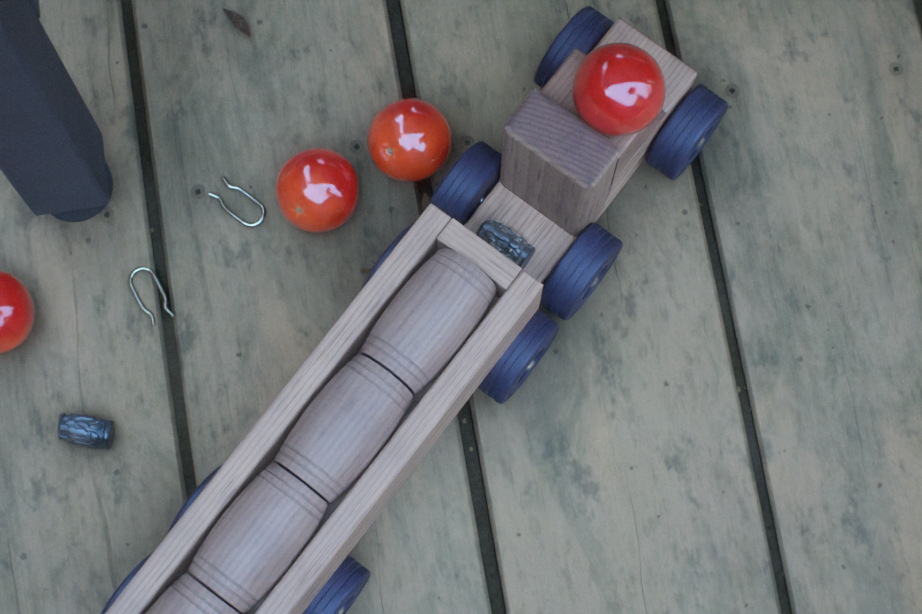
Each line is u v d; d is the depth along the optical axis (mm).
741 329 994
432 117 978
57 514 968
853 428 982
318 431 868
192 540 867
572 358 990
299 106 1022
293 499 862
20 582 960
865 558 966
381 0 1037
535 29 1033
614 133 889
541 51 1030
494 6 1036
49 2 1036
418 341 878
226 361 988
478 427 981
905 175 1015
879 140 1020
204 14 1034
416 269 911
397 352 878
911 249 1005
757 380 988
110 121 1019
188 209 1008
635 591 962
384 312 892
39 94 817
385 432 878
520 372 939
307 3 1036
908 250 1005
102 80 1025
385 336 881
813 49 1032
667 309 997
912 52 1032
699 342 993
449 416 906
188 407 983
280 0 1036
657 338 993
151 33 1031
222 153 1015
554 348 991
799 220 1009
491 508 972
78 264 1000
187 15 1034
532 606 959
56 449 977
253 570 854
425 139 973
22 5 795
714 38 1033
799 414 984
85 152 923
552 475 975
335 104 1022
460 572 963
